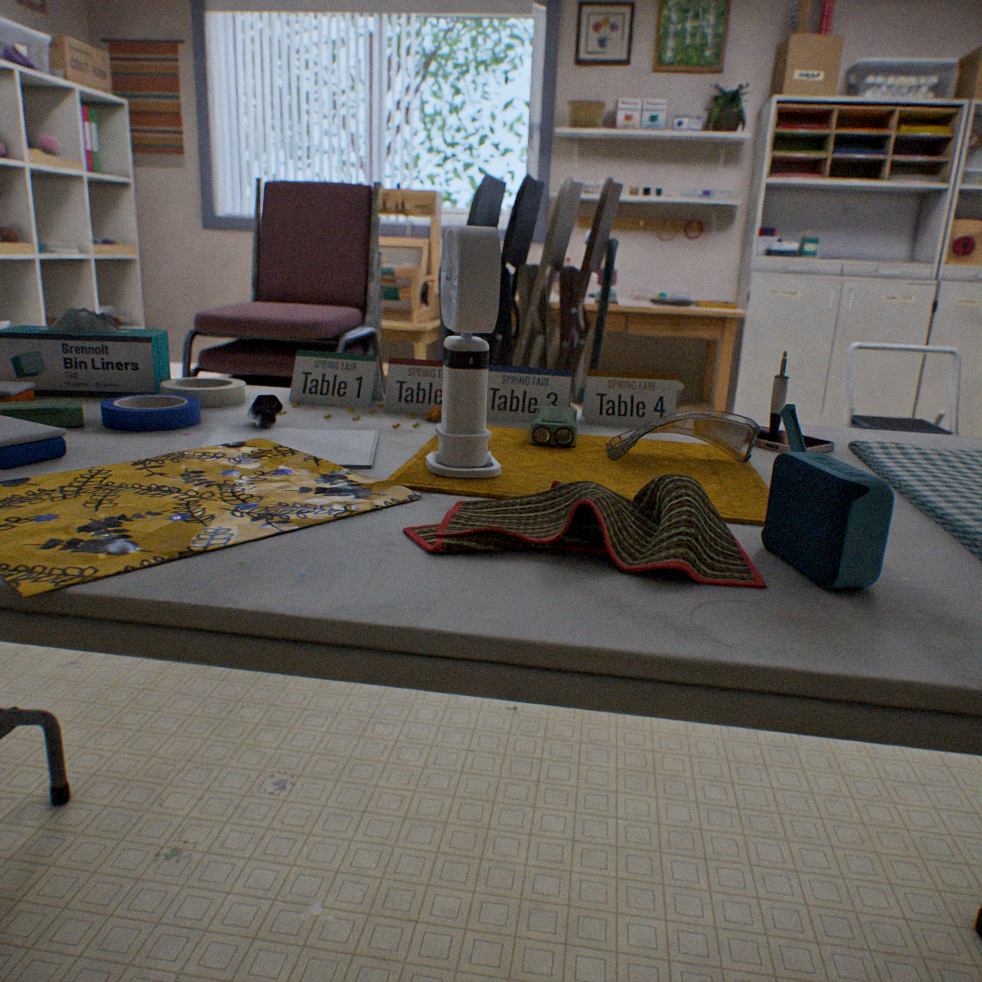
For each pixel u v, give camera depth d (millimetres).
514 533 606
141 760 1537
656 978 1123
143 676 1828
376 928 1184
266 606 502
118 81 4414
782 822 1448
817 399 3991
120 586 520
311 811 1420
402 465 822
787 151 3767
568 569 583
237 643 496
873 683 449
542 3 4059
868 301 3836
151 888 1237
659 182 4175
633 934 1194
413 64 4269
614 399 1085
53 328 1113
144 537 603
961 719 445
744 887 1294
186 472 771
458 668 478
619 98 3975
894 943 1200
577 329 2098
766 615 522
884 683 448
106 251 4093
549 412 993
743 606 534
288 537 620
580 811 1452
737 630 499
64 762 1400
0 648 1921
